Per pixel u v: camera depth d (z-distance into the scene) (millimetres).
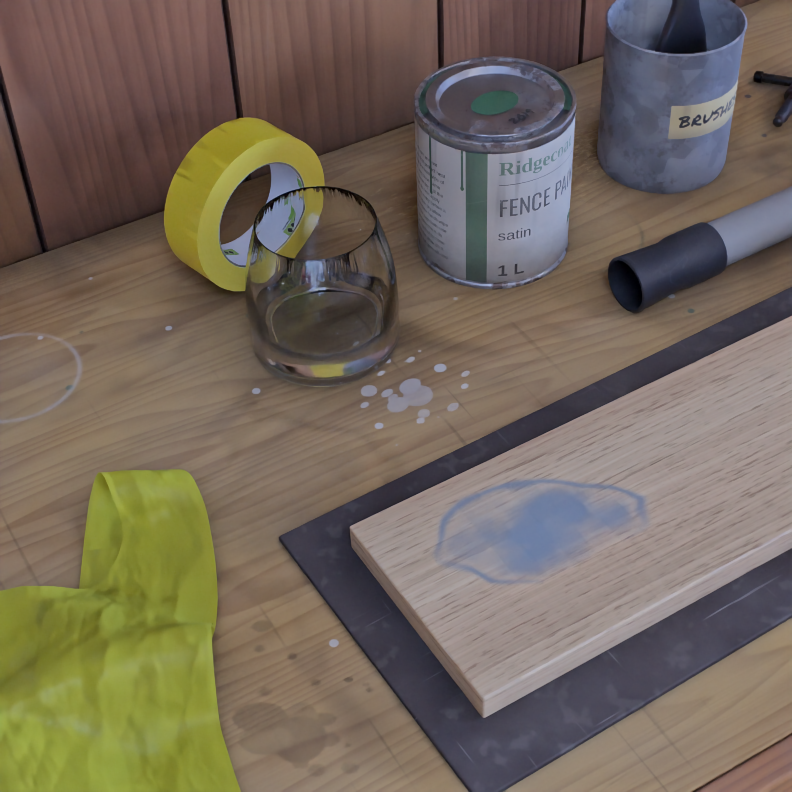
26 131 981
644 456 843
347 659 771
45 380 943
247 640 783
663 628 774
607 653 764
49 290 1012
